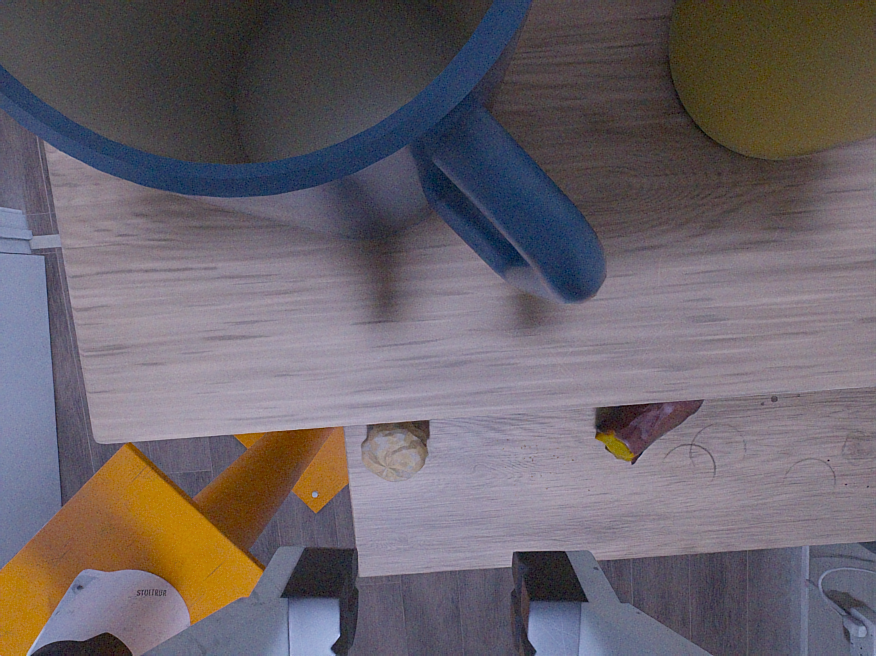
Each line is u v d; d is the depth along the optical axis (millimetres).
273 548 1581
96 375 157
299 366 157
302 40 139
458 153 68
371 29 139
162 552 612
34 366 1436
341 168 58
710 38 120
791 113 114
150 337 156
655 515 636
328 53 139
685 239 151
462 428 623
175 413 159
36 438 1451
